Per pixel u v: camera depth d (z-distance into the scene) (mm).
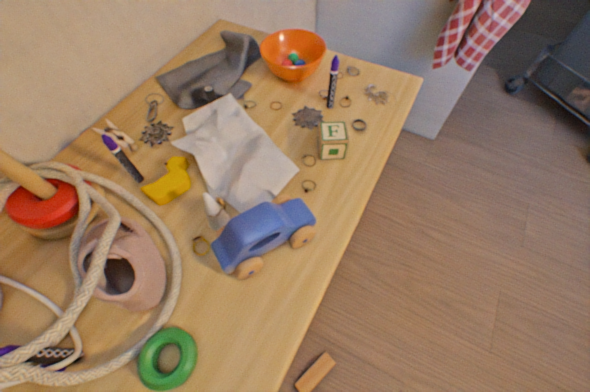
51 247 363
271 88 507
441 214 1048
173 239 359
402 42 978
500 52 1519
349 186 401
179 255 349
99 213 387
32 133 405
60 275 345
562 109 1302
